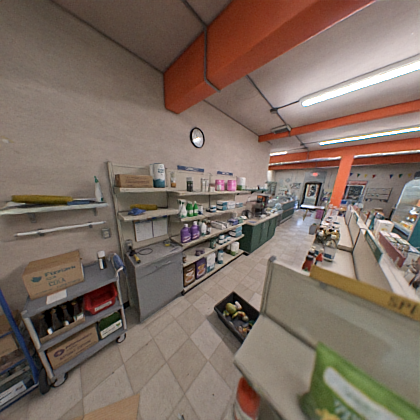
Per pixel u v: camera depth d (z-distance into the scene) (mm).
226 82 1255
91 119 1262
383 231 1736
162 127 1740
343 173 4409
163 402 1073
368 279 786
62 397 1085
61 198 1170
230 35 1013
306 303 607
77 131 1213
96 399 1079
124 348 1415
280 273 671
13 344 1008
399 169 6904
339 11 729
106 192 1455
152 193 1762
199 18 1064
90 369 1251
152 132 1666
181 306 1917
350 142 3882
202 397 1104
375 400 307
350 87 1657
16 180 1036
